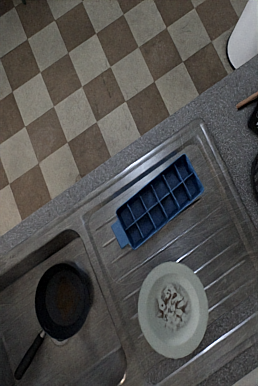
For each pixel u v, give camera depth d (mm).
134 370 628
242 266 647
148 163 688
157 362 633
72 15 1777
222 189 668
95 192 686
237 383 610
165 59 1694
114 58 1718
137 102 1670
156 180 678
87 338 808
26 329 824
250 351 619
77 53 1740
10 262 680
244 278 643
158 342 618
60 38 1762
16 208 1636
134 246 657
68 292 824
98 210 688
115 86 1693
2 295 842
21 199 1641
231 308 637
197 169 684
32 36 1777
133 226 672
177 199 673
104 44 1735
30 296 835
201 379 615
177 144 689
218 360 619
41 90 1724
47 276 814
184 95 1655
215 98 700
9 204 1642
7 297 840
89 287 827
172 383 619
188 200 667
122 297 657
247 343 618
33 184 1648
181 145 688
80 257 840
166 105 1655
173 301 637
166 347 616
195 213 670
